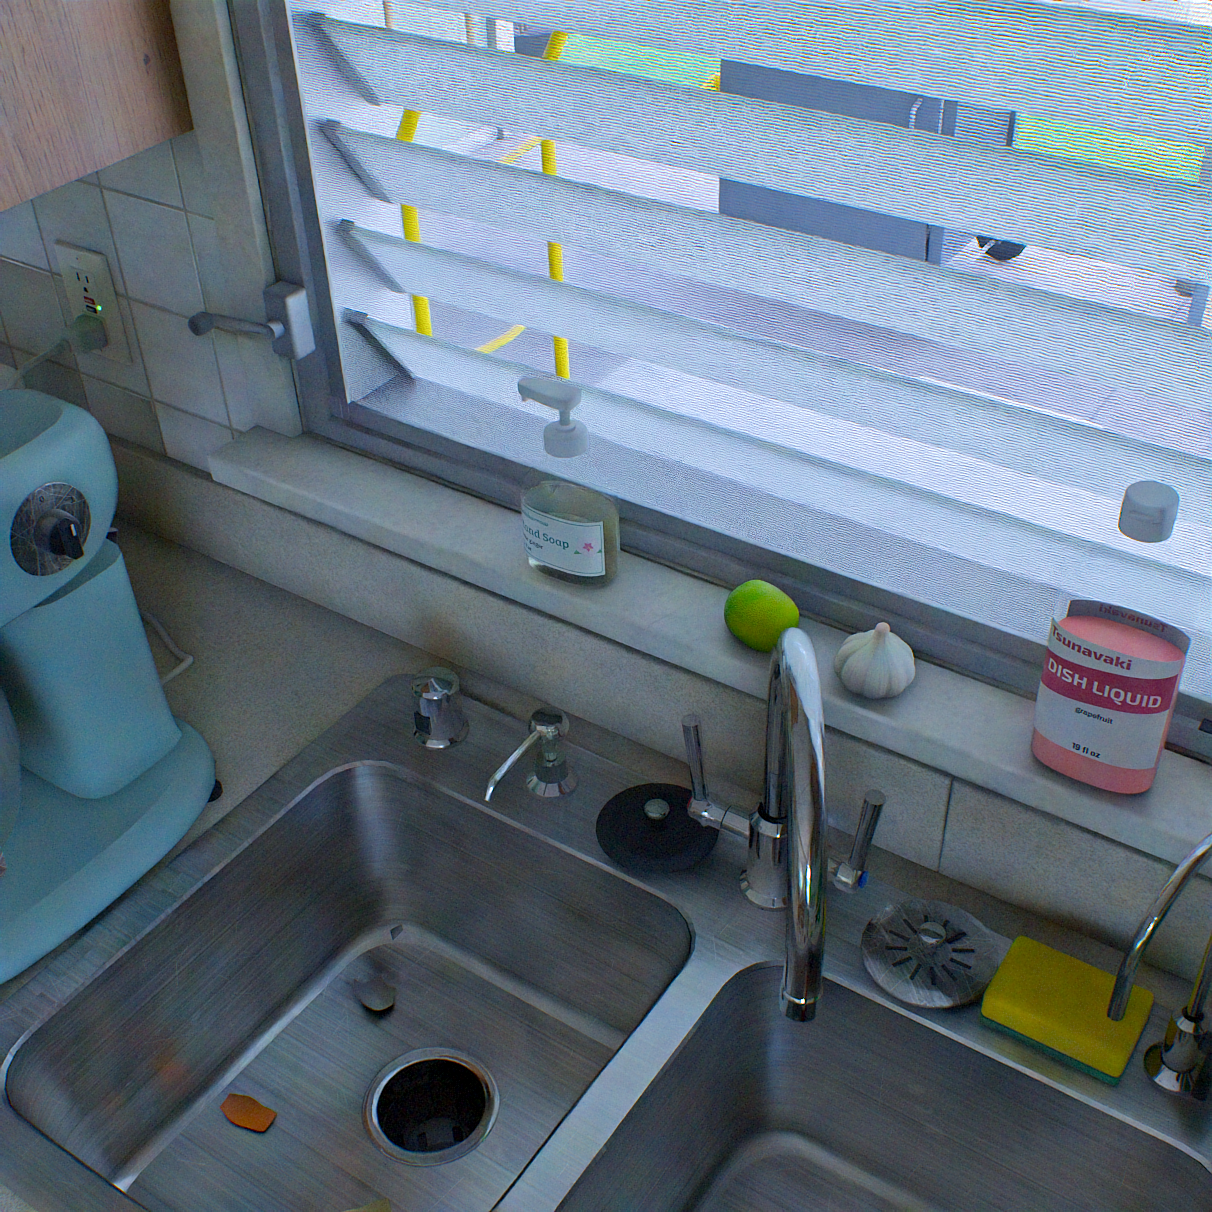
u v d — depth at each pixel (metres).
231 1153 1.215
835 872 1.101
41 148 1.117
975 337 1.040
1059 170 0.901
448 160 1.173
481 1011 1.317
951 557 1.157
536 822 1.229
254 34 1.151
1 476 1.036
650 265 1.067
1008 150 0.874
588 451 1.296
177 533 1.554
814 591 1.129
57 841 1.183
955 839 1.144
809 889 0.848
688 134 1.067
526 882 1.258
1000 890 1.145
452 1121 1.369
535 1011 1.316
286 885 1.278
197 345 1.384
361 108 1.146
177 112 1.210
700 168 1.105
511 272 1.147
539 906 1.264
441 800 1.272
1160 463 0.971
